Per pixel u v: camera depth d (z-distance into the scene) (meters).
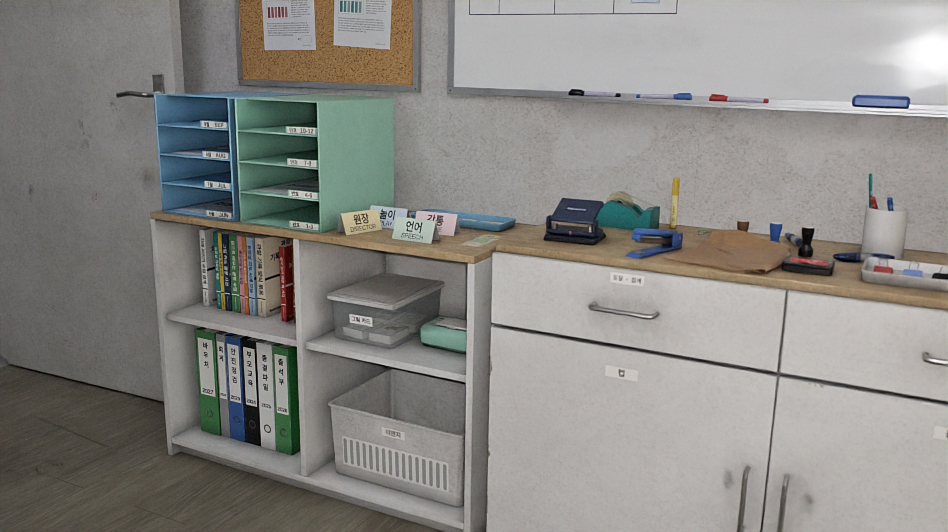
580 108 2.127
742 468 1.658
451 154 2.322
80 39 2.671
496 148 2.256
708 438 1.678
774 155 1.937
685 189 2.047
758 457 1.639
